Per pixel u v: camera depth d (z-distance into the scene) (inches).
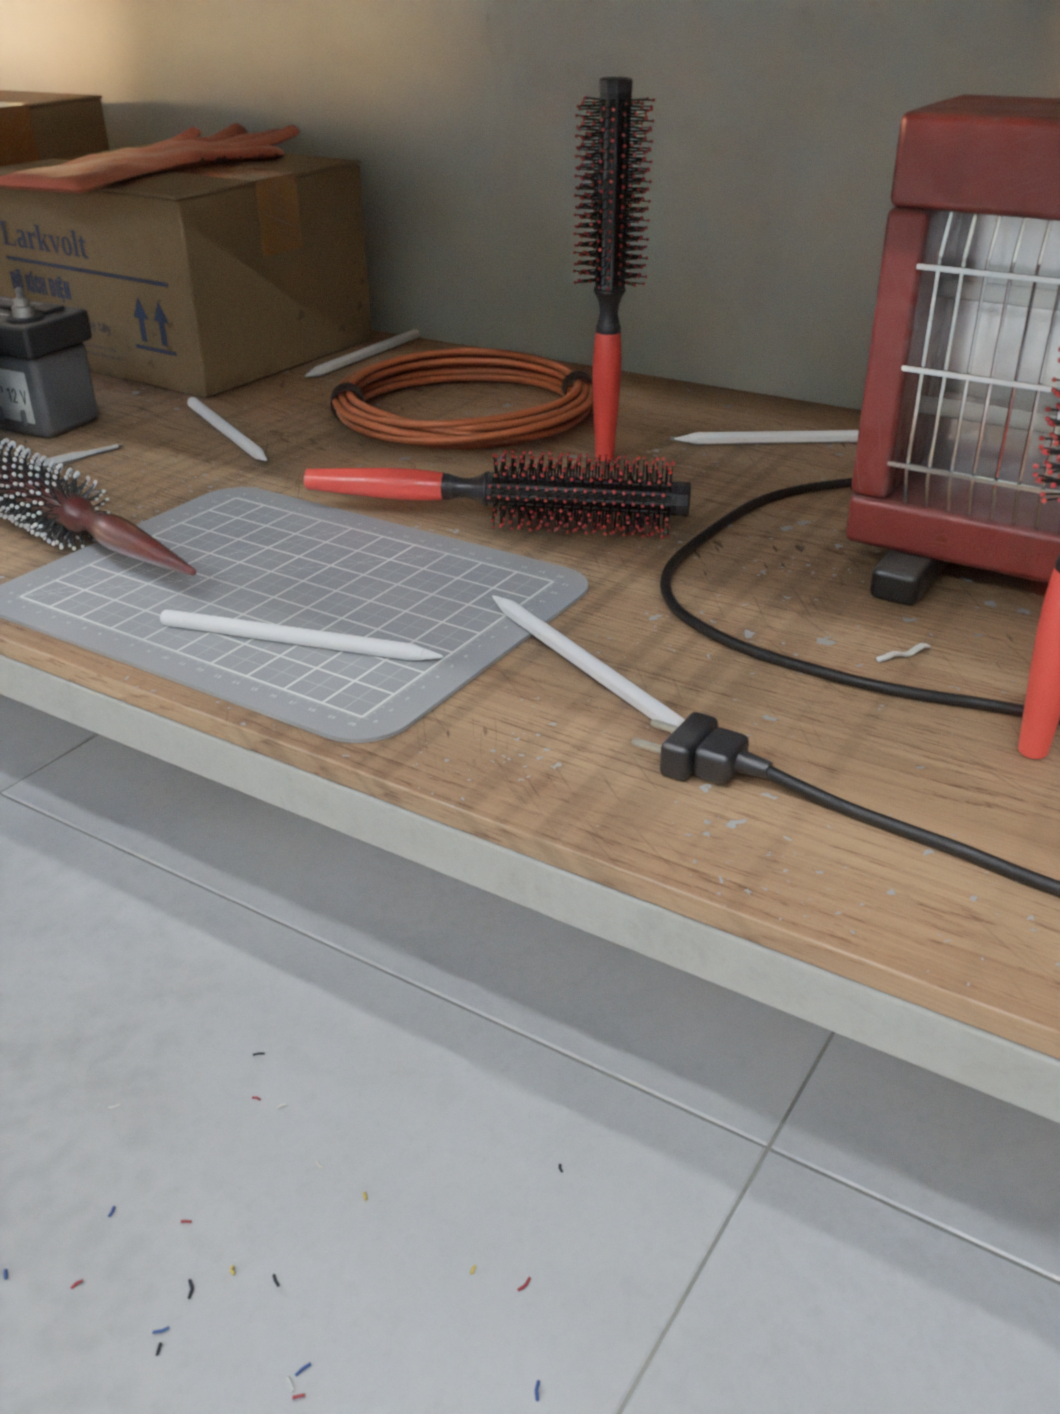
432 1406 20.52
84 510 29.94
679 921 19.77
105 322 42.42
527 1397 20.63
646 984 28.82
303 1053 27.14
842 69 37.04
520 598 28.10
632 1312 21.90
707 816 21.14
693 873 19.84
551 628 26.12
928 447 29.42
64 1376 21.03
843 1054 26.95
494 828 21.14
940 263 24.81
